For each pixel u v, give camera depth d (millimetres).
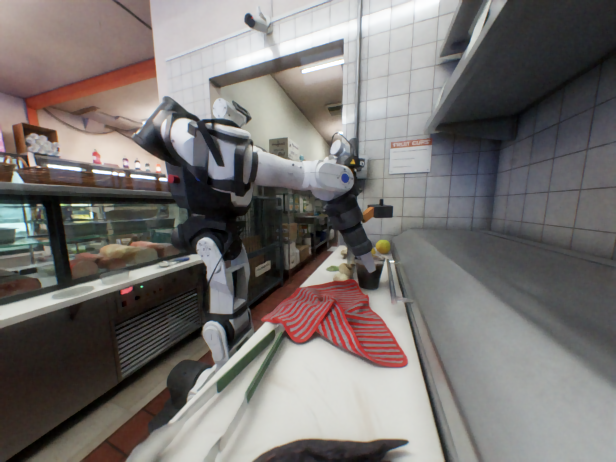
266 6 1215
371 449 184
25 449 914
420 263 545
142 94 3505
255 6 1239
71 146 4204
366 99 1083
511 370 185
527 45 453
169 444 201
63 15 2045
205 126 352
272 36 1224
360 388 262
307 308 400
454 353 235
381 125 1073
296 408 237
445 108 611
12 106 3515
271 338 347
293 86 3279
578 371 158
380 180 1108
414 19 966
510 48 461
